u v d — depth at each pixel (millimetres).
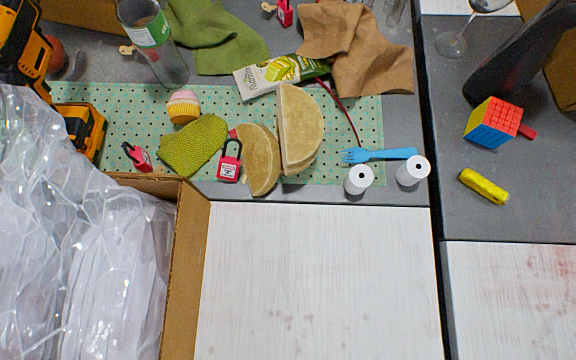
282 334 517
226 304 530
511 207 580
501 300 534
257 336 516
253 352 510
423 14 704
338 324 522
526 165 603
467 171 577
